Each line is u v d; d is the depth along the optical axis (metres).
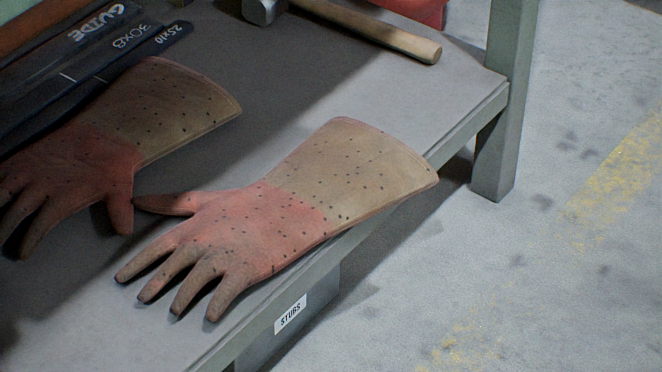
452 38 1.670
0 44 1.589
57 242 1.366
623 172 1.793
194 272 1.278
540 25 2.069
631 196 1.755
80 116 1.473
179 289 1.275
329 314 1.578
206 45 1.647
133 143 1.435
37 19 1.628
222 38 1.660
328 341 1.545
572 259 1.659
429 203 1.736
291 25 1.685
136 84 1.504
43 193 1.361
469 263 1.650
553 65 1.985
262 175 1.456
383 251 1.664
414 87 1.587
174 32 1.651
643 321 1.576
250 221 1.334
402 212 1.722
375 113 1.546
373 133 1.439
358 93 1.575
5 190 1.366
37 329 1.270
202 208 1.370
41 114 1.518
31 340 1.259
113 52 1.619
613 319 1.578
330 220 1.351
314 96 1.569
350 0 1.734
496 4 1.556
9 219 1.343
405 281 1.624
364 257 1.655
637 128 1.870
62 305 1.296
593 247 1.676
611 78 1.963
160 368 1.236
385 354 1.530
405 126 1.528
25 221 1.390
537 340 1.550
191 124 1.471
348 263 1.646
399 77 1.602
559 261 1.655
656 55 2.014
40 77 1.587
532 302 1.599
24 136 1.486
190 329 1.276
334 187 1.374
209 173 1.457
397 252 1.663
